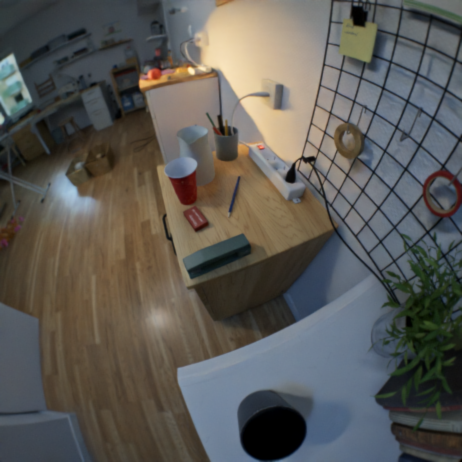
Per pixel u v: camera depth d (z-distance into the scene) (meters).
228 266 0.393
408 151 0.207
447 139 0.128
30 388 0.503
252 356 0.272
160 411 0.624
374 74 0.200
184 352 0.816
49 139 2.543
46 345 0.774
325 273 0.566
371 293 0.306
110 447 0.452
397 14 0.086
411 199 0.229
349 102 0.285
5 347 0.498
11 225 1.410
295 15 0.263
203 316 0.927
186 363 0.782
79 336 0.841
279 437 0.150
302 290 0.756
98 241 1.250
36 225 1.412
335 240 0.482
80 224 1.365
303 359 0.257
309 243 0.449
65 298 0.984
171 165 0.452
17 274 1.082
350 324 0.279
